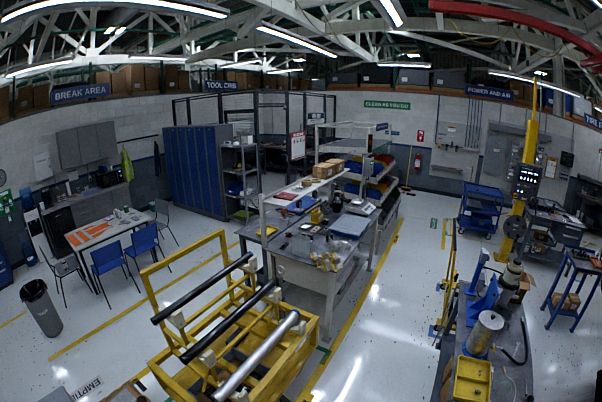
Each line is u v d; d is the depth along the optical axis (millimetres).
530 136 2692
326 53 4381
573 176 4204
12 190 2811
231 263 1781
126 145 4854
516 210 3103
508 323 1319
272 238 2535
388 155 4599
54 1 846
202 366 1770
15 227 2931
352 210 3063
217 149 4475
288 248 2343
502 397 899
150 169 5503
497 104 4949
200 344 1310
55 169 3582
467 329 1437
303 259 2172
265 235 2307
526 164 2774
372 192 3644
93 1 1214
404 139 6540
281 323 1757
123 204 4539
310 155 6189
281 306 1892
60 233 3423
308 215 3033
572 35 1654
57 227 3362
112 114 4403
